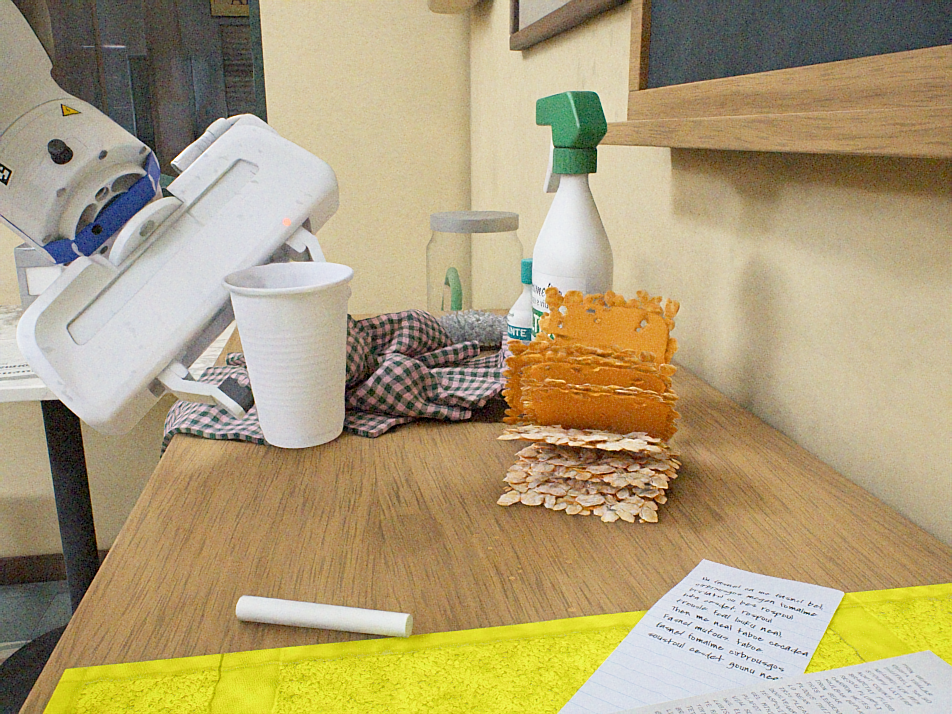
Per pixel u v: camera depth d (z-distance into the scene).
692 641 0.348
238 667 0.333
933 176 0.440
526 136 1.411
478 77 1.872
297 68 1.931
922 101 0.411
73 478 1.644
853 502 0.489
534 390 0.508
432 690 0.319
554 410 0.534
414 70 1.972
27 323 0.440
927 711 0.305
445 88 1.994
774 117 0.453
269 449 0.576
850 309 0.519
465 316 0.879
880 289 0.489
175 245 0.474
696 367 0.756
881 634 0.353
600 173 1.013
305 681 0.325
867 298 0.501
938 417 0.445
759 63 0.589
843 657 0.338
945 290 0.435
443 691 0.318
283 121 1.956
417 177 2.037
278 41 1.910
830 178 0.534
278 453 0.568
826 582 0.402
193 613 0.379
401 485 0.515
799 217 0.572
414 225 2.066
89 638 0.360
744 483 0.516
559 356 0.511
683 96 0.698
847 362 0.524
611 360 0.506
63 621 1.969
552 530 0.456
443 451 0.570
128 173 0.477
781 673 0.327
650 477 0.478
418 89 1.985
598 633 0.355
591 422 0.542
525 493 0.494
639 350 0.580
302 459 0.558
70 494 1.648
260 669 0.332
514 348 0.529
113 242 0.507
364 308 2.100
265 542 0.444
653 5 0.781
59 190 0.455
